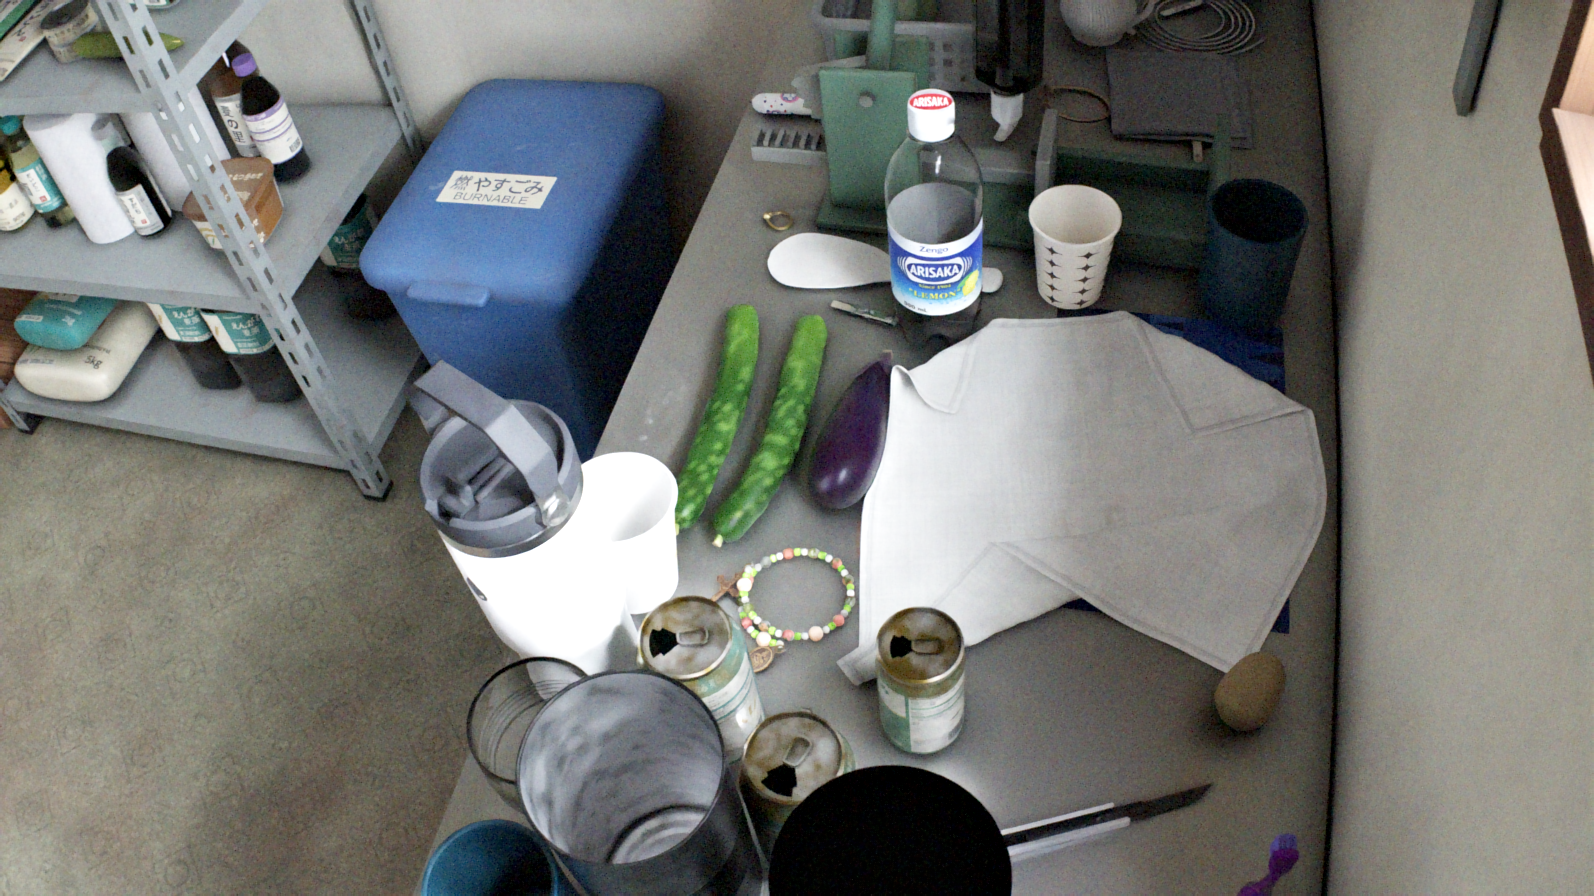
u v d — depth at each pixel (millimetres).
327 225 1745
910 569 875
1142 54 1213
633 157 1618
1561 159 431
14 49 1477
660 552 832
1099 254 960
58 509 2073
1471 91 595
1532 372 483
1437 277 665
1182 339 965
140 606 1921
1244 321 954
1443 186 665
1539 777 405
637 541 801
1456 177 636
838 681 830
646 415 990
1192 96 1161
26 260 1792
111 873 1628
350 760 1716
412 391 645
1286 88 1165
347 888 1595
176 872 1624
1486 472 535
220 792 1700
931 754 790
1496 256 551
